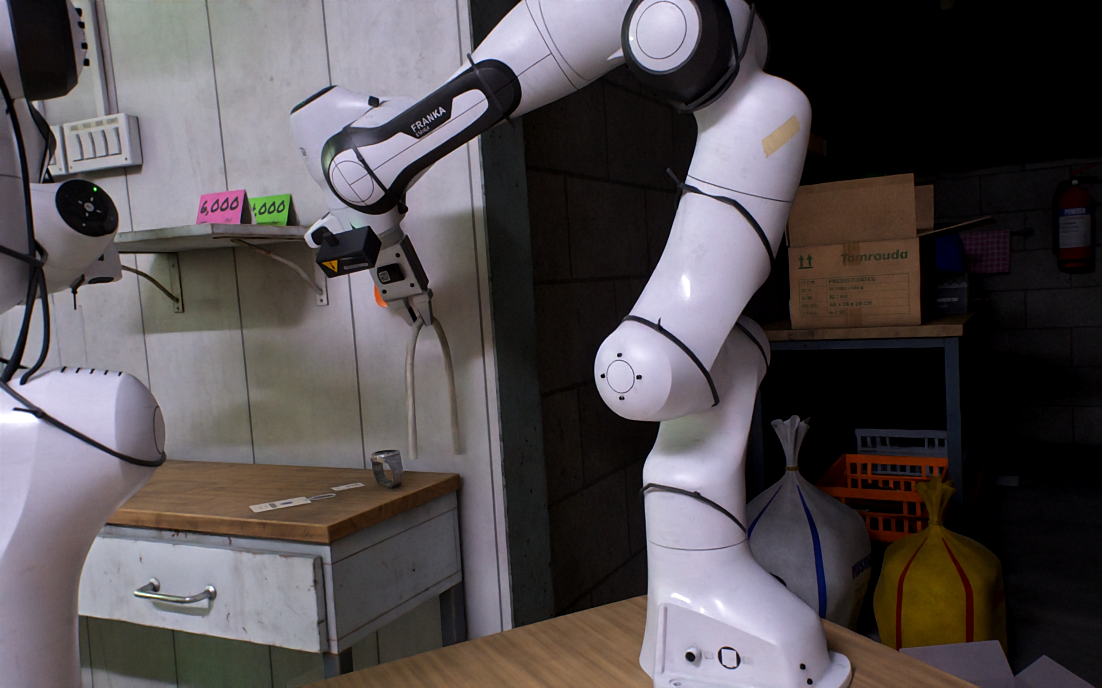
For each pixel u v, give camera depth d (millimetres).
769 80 854
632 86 2043
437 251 1380
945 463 3066
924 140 5016
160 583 1276
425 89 1358
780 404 3196
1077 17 4648
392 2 1368
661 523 947
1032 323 4871
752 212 862
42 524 644
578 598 1764
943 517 2829
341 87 1089
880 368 4160
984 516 3624
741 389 960
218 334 1616
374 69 1397
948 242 4044
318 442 1535
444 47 1334
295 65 1468
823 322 2655
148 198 1659
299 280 1515
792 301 2689
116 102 1668
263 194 1530
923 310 2587
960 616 2149
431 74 1350
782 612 917
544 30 920
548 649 1048
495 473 1374
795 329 2687
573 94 1778
